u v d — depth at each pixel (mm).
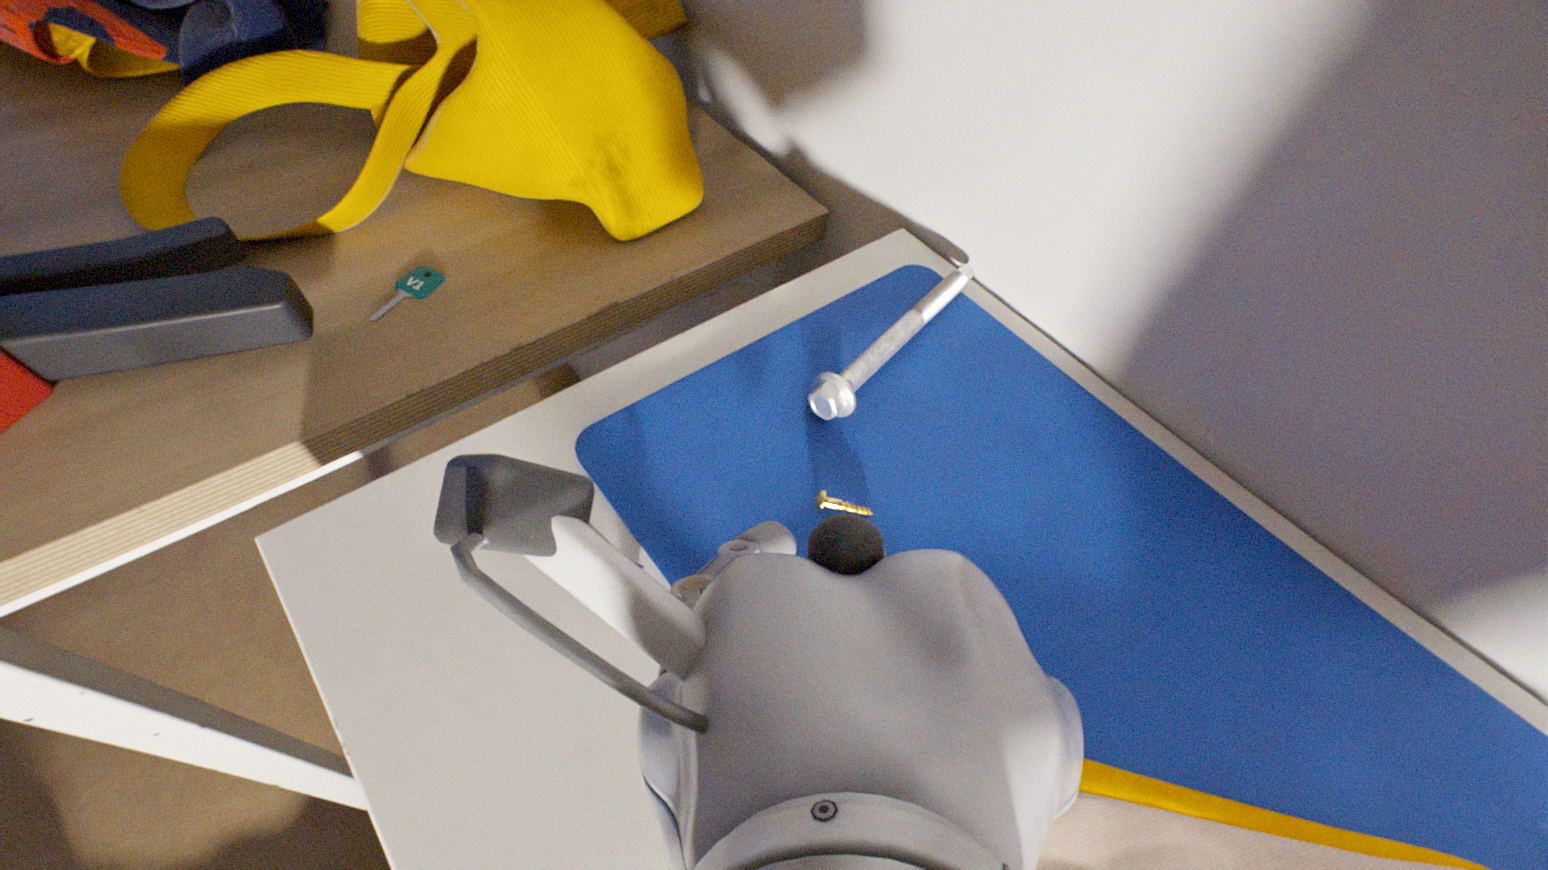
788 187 484
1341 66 236
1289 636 286
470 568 110
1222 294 301
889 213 444
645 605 132
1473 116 219
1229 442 332
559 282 413
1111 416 350
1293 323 285
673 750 143
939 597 131
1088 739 256
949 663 123
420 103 429
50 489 313
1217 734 260
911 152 404
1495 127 217
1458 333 246
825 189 484
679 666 136
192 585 1089
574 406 334
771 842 96
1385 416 275
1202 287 307
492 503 120
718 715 121
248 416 342
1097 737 257
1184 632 284
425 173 429
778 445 326
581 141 383
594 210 415
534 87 362
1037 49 314
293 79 455
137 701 438
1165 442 346
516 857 225
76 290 335
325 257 412
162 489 316
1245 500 328
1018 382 359
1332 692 273
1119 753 254
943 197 401
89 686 407
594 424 326
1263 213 274
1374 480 290
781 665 121
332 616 267
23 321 322
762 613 131
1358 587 305
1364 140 241
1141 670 273
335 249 416
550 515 129
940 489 317
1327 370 283
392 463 1242
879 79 396
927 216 419
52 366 330
